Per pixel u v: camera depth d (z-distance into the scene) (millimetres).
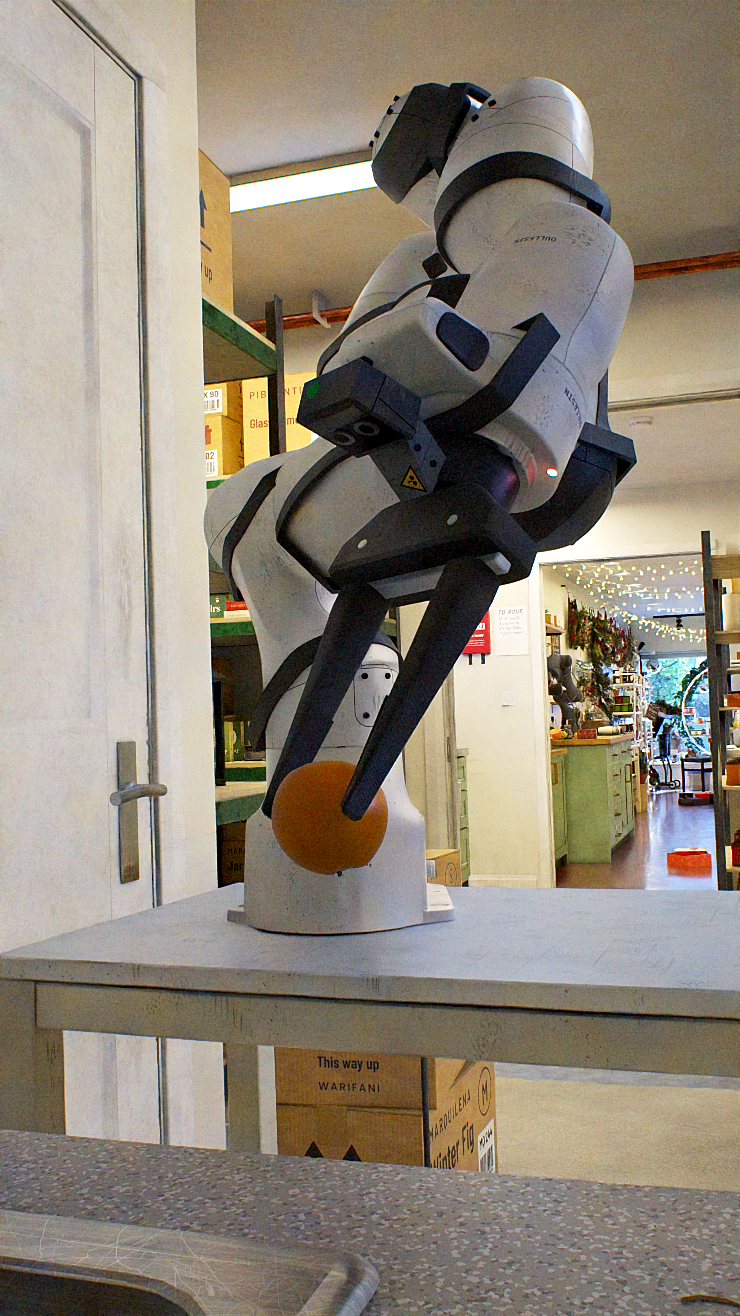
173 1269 417
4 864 1323
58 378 1498
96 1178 511
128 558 1620
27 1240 444
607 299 642
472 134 863
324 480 906
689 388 3541
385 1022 752
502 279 635
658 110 2656
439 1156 1819
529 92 888
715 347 3535
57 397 1494
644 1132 3104
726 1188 2714
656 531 7216
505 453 598
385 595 605
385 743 514
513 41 2362
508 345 595
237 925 958
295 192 2872
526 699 7424
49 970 841
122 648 1593
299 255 3434
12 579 1385
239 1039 788
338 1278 403
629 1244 429
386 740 514
